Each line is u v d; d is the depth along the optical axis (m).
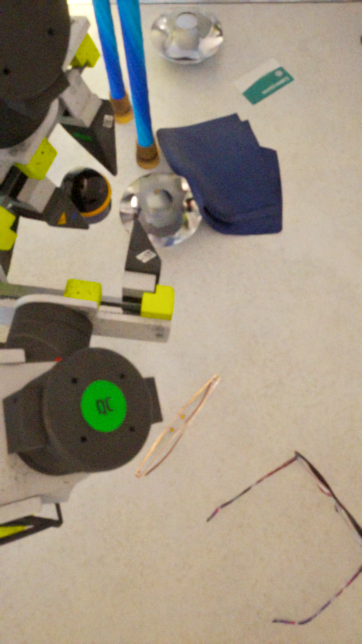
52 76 0.173
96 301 0.268
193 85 0.631
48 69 0.170
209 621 0.441
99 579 0.451
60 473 0.195
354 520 0.436
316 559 0.458
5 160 0.250
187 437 0.492
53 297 0.263
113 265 0.551
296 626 0.440
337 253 0.557
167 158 0.562
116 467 0.179
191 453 0.487
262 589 0.450
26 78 0.165
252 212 0.565
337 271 0.550
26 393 0.167
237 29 0.661
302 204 0.577
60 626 0.439
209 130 0.601
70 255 0.554
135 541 0.462
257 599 0.447
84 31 0.268
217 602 0.446
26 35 0.157
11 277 0.546
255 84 0.631
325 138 0.606
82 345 0.268
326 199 0.579
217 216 0.538
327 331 0.528
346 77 0.636
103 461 0.175
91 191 0.319
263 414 0.500
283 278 0.547
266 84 0.631
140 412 0.197
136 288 0.283
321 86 0.631
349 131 0.610
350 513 0.470
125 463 0.183
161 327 0.282
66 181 0.319
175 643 0.436
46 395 0.169
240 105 0.621
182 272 0.549
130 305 0.298
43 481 0.200
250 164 0.584
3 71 0.161
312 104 0.622
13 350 0.208
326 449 0.489
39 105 0.179
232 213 0.558
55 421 0.167
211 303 0.537
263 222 0.561
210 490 0.476
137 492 0.475
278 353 0.520
